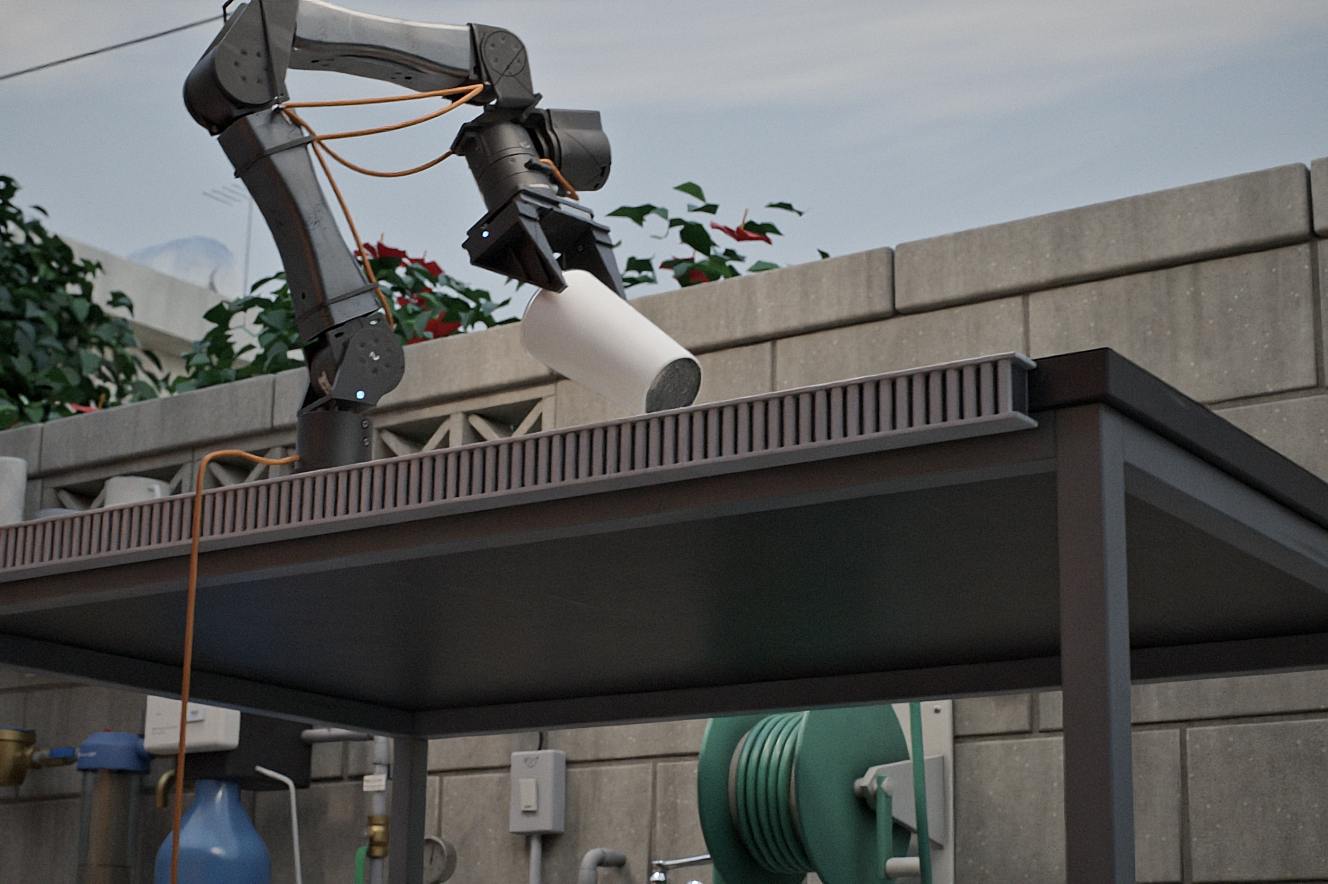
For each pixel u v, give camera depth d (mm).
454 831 3421
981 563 1950
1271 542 1695
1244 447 1633
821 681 2568
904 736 2925
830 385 1525
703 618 2230
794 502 1597
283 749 3492
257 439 3855
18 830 4005
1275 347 2813
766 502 1599
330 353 1893
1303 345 2791
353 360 1882
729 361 3303
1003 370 1451
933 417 1474
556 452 1653
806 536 1858
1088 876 1388
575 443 1647
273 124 1891
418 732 2902
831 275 3209
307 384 1936
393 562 1992
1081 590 1431
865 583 2044
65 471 4133
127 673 2523
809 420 1531
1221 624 2212
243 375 4740
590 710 2749
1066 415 1463
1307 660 2244
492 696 2772
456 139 2034
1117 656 1422
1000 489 1688
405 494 1734
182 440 3937
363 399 1880
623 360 1873
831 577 2021
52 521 1972
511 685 2681
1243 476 1635
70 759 3838
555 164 2044
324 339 1930
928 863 2639
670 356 1863
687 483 1628
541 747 3337
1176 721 2794
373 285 1907
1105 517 1433
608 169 2075
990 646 2357
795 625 2258
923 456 1519
